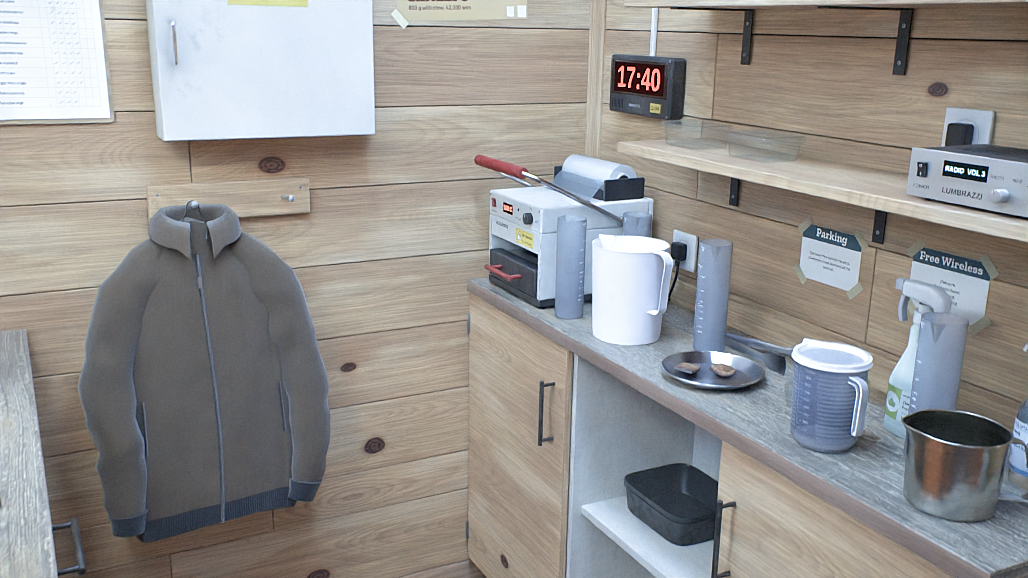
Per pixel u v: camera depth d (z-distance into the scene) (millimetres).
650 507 2039
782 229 1943
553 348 2090
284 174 2168
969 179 1328
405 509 2530
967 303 1583
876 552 1336
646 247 2048
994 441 1341
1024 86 1461
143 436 2026
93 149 1976
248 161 2125
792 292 1937
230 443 2092
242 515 2138
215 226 2002
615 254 1917
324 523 2429
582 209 2178
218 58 1954
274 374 2129
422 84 2267
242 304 2061
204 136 1978
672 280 2268
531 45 2374
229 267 2039
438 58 2270
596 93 2480
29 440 1480
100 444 1973
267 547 2373
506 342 2293
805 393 1477
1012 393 1533
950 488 1282
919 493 1314
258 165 2137
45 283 1996
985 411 1564
